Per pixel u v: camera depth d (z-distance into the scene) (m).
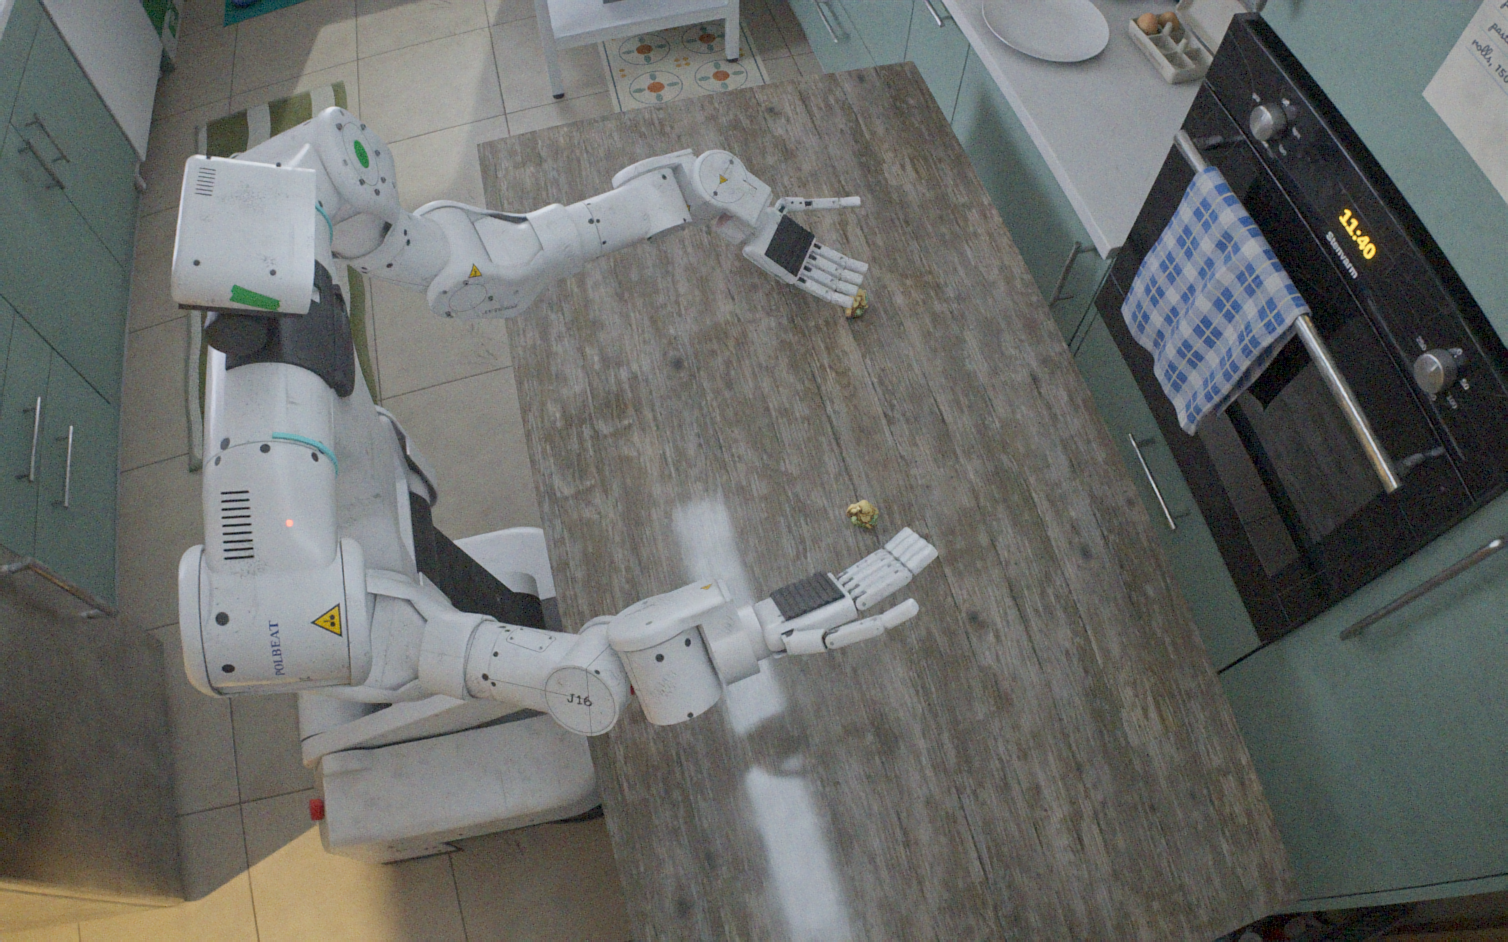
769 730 1.137
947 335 1.391
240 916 1.737
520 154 1.558
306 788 1.864
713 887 1.053
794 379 1.356
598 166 1.543
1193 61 1.562
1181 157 1.154
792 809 1.094
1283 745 1.247
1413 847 0.988
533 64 2.831
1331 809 1.151
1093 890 1.043
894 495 1.276
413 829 1.485
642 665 0.823
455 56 2.859
